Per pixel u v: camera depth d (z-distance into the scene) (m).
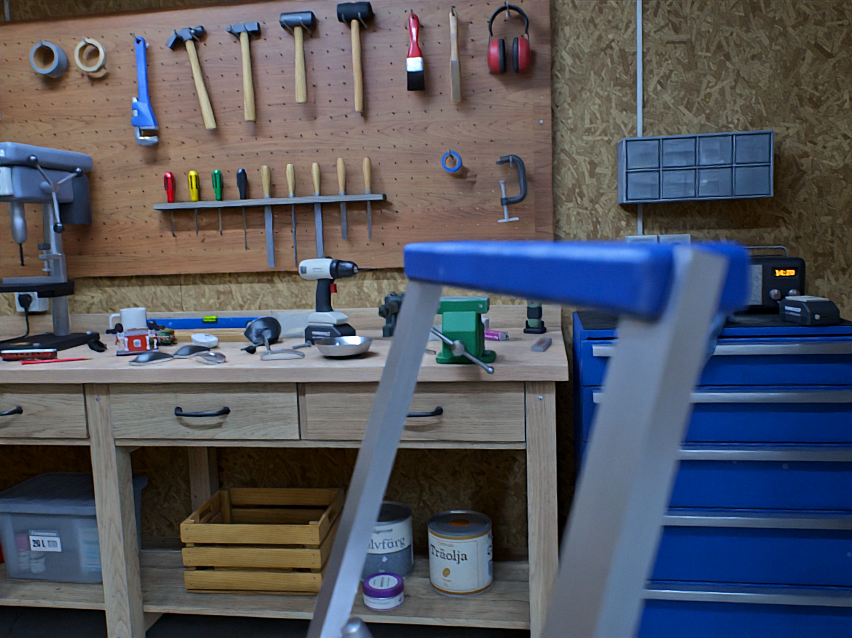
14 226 2.147
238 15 2.334
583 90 2.232
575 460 2.287
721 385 1.841
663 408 0.332
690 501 1.878
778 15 2.127
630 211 2.254
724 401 1.802
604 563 0.334
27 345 2.131
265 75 2.345
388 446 0.664
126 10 2.387
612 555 0.330
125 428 1.921
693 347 0.335
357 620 0.673
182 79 2.387
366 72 2.296
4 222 2.544
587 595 0.339
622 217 2.260
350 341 1.971
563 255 0.401
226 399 1.868
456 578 2.035
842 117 2.134
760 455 1.804
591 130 2.243
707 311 0.337
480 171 2.280
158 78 2.399
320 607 0.691
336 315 2.107
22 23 2.446
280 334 2.190
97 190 2.478
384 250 2.355
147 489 2.617
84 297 2.564
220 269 2.446
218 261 2.444
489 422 1.773
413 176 2.313
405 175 2.316
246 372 1.814
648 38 2.187
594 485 0.355
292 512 2.358
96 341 2.162
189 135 2.406
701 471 1.864
